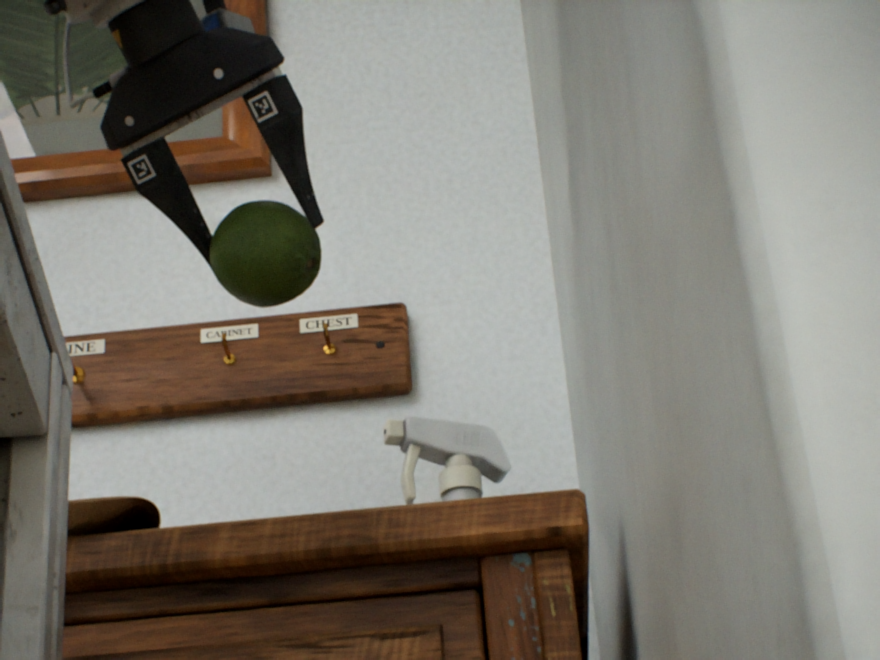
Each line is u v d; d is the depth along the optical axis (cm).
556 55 118.5
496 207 160.9
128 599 97.7
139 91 100.7
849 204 44.0
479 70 168.9
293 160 100.2
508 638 94.3
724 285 48.0
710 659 60.3
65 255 163.1
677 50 53.3
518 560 96.4
